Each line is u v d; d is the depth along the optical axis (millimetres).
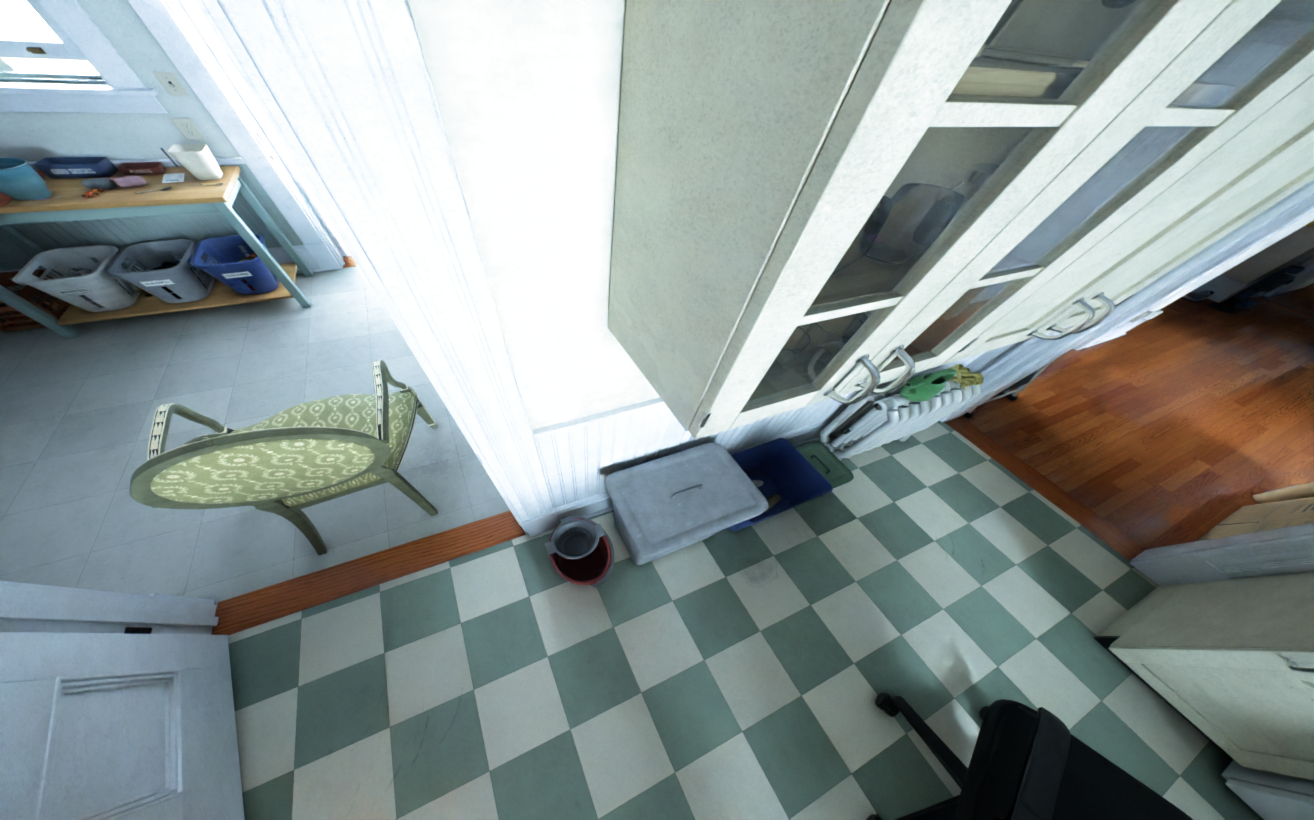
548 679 1327
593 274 626
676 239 424
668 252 448
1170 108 324
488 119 402
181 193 1979
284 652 1322
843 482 1761
